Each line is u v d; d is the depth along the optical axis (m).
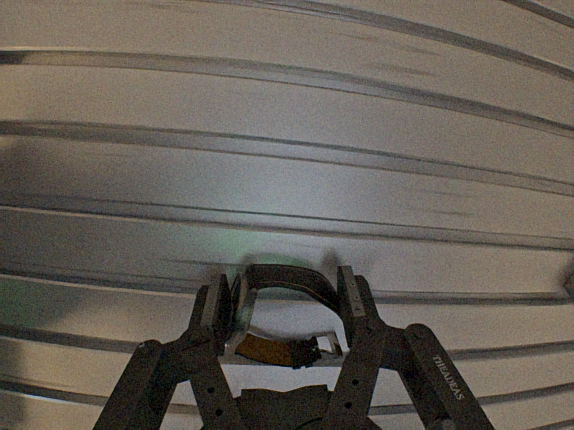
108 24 0.166
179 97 0.175
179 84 0.174
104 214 0.182
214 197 0.183
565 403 0.236
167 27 0.170
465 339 0.213
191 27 0.171
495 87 0.195
